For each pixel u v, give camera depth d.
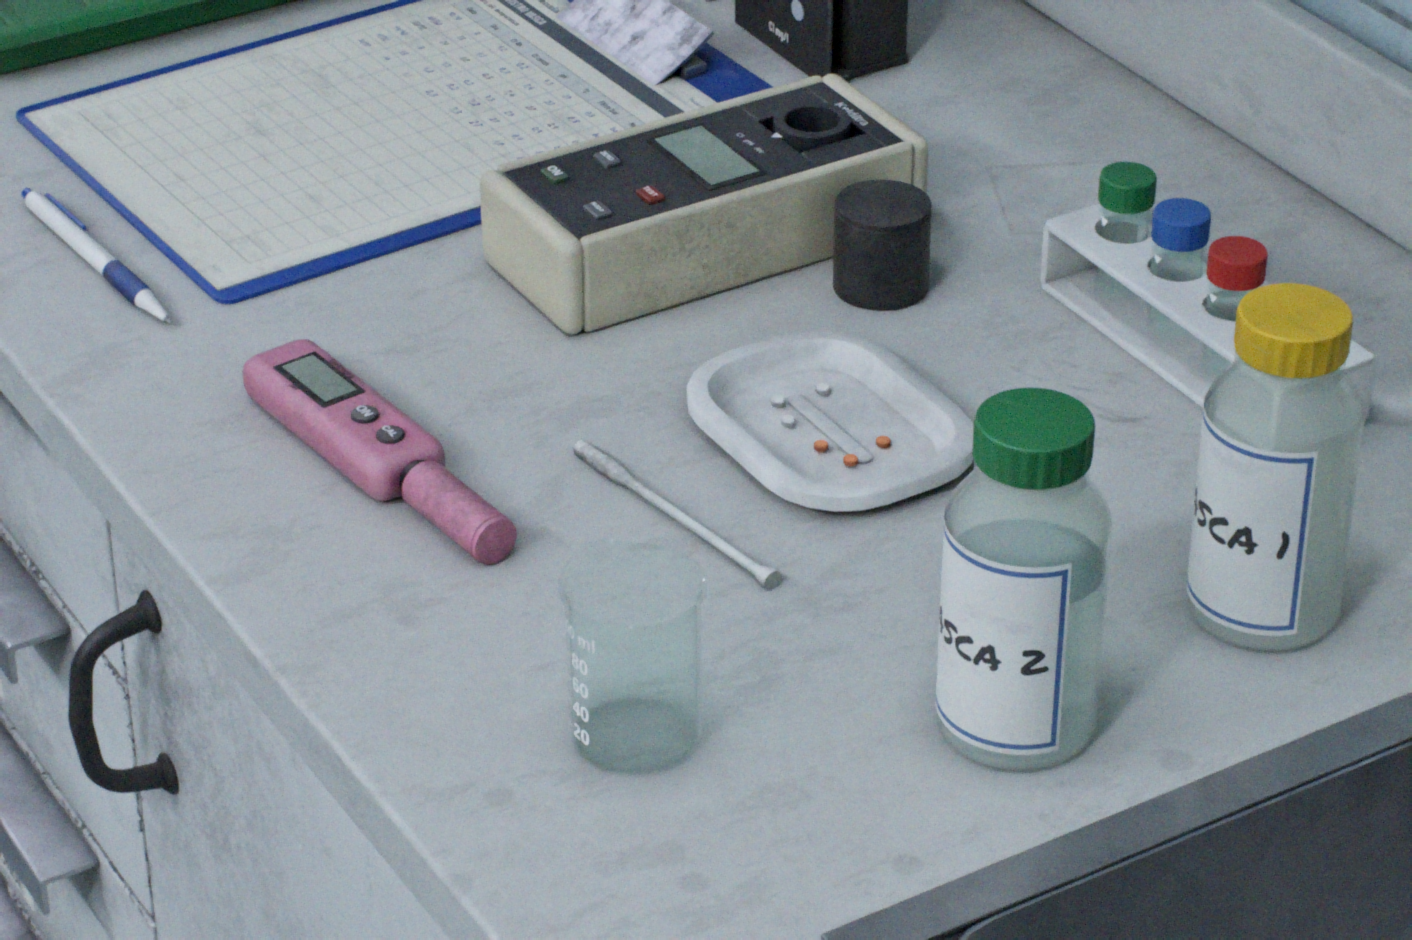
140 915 1.787
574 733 1.317
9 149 1.727
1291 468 1.328
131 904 1.796
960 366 1.559
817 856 1.274
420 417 1.522
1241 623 1.373
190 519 1.456
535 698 1.353
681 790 1.306
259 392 1.516
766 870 1.268
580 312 1.572
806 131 1.664
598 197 1.590
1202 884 1.302
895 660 1.375
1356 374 1.498
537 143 1.725
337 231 1.651
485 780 1.311
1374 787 1.332
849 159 1.617
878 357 1.539
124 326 1.586
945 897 1.252
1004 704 1.297
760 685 1.361
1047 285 1.611
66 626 1.741
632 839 1.282
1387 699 1.355
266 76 1.784
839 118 1.647
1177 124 1.753
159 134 1.731
